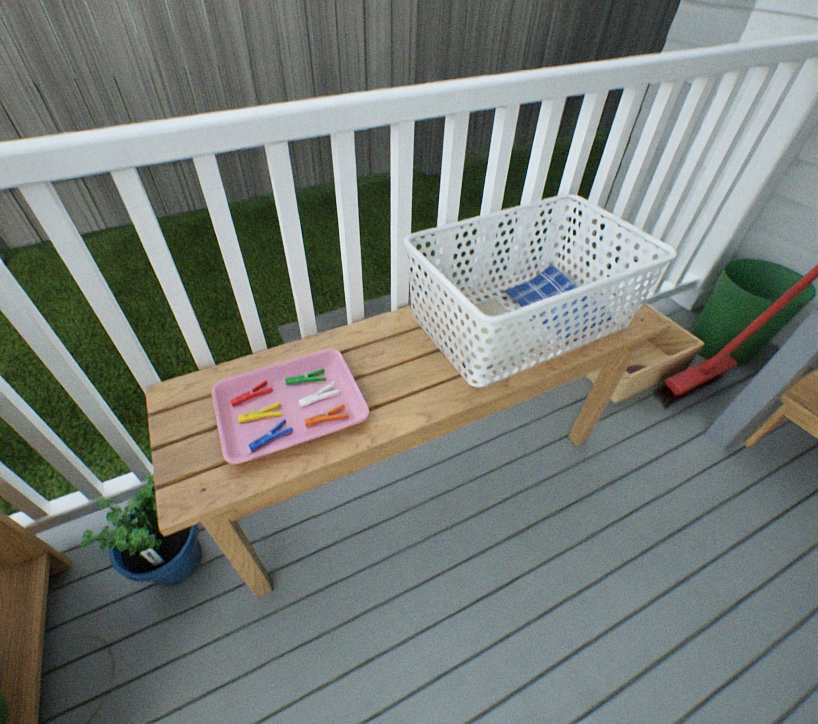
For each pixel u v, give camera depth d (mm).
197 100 1999
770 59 1058
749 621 952
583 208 997
